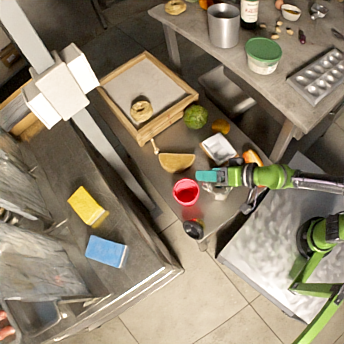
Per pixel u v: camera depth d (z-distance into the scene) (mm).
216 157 974
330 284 495
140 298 1231
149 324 1317
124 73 1161
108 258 621
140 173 1685
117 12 2495
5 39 2153
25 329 557
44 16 1717
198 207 936
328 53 747
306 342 397
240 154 989
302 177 550
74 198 697
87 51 2270
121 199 1075
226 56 805
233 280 1355
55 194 745
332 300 424
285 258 894
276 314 1230
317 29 826
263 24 837
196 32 875
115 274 632
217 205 928
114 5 2177
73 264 652
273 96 720
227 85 1597
